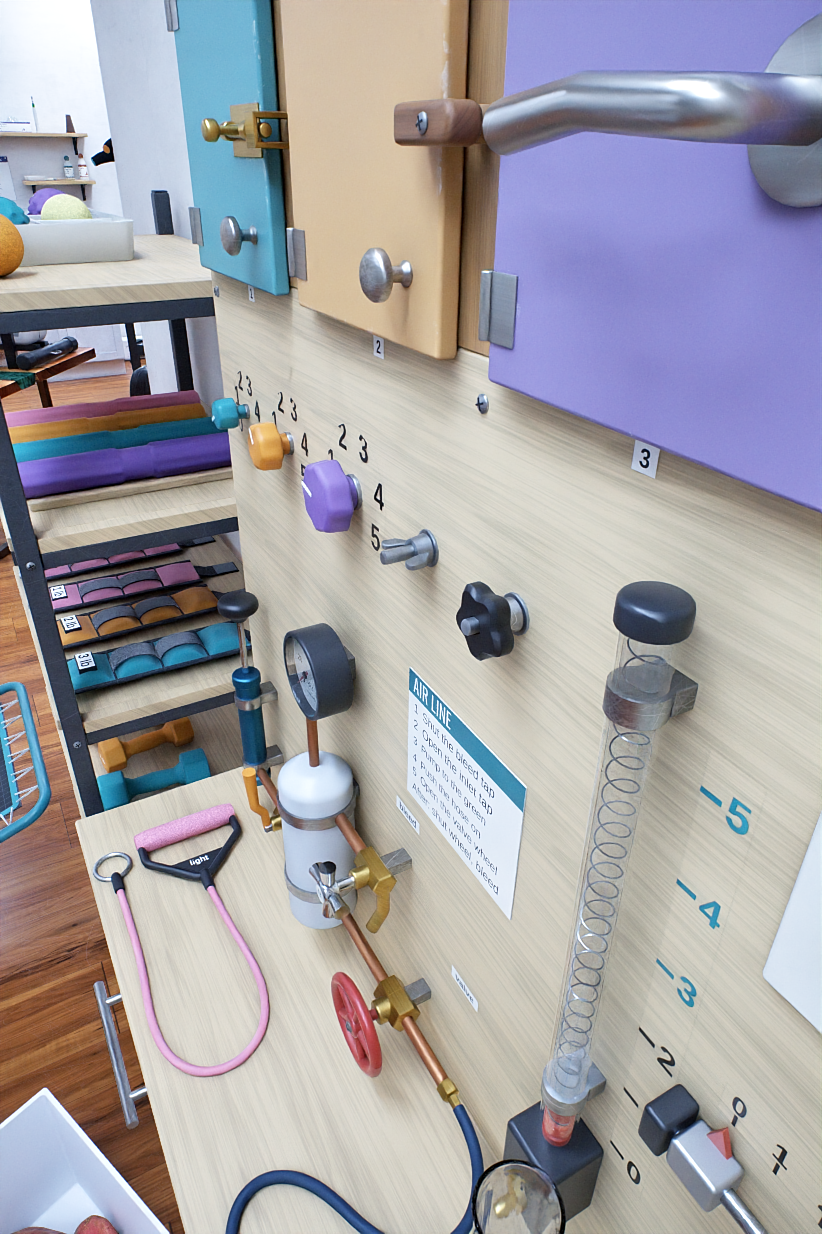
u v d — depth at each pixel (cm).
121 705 107.6
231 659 117.4
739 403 27.6
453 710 56.5
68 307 82.1
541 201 33.8
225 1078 76.7
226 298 78.5
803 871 31.4
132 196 156.2
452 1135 72.4
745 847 34.7
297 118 51.9
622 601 32.2
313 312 61.0
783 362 25.8
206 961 87.7
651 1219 49.5
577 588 40.7
